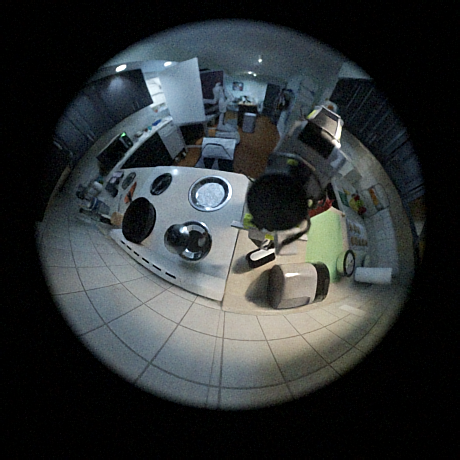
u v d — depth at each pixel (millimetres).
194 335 92
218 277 331
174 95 631
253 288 314
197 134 2264
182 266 333
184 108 883
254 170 1720
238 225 228
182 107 861
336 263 322
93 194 426
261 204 85
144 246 348
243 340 98
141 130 846
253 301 266
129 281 151
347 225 395
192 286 245
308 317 146
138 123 819
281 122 2350
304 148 69
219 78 763
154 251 353
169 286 246
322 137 63
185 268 326
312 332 80
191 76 389
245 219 189
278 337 97
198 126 2015
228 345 82
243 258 360
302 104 1115
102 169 587
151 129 964
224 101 1053
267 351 62
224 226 406
